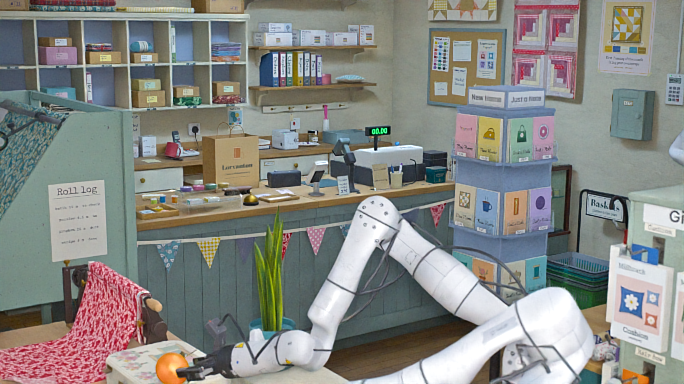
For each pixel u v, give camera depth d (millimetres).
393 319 5201
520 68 6178
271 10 6735
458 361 1243
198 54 6348
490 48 6483
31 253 3231
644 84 5447
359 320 5056
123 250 3432
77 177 3282
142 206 4428
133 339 2875
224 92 6348
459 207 3676
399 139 7498
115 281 2755
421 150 5327
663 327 1691
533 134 3509
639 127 5395
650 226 1750
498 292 3554
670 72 5289
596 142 5794
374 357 4950
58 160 3232
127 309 2668
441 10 6785
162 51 6130
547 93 6011
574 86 5809
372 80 7380
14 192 3478
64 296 3003
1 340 2909
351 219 4922
